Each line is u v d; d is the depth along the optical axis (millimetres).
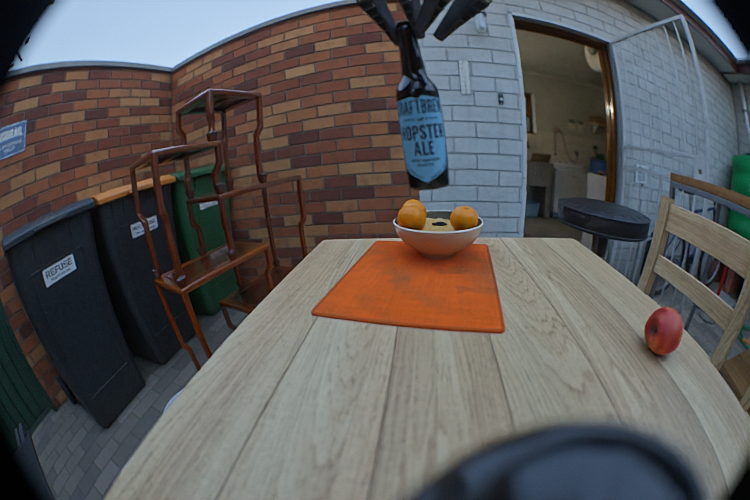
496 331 339
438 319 380
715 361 195
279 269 1514
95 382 654
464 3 203
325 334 368
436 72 1424
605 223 623
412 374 288
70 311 577
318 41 1410
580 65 2489
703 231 286
